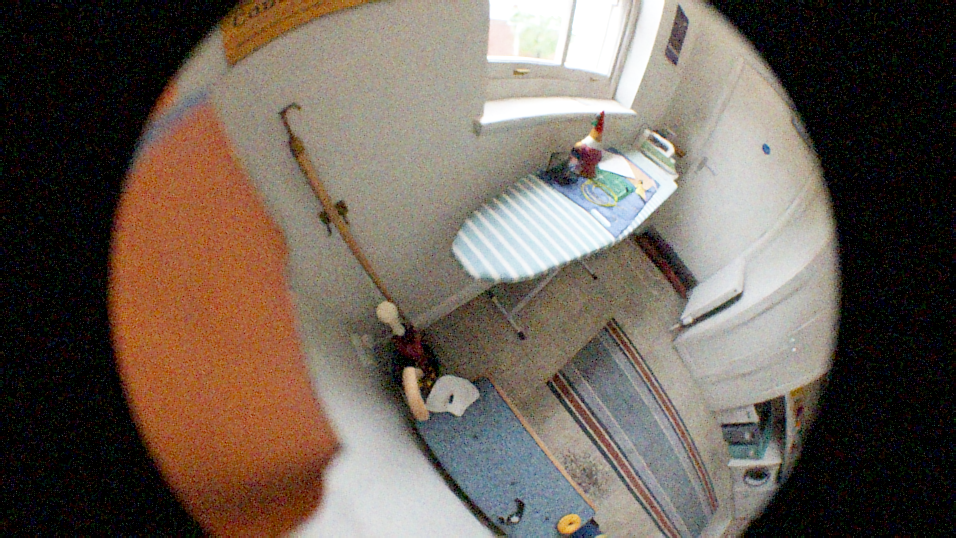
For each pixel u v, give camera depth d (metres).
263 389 0.058
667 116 0.905
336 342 0.648
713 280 1.076
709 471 0.722
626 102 0.691
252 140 0.195
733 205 0.782
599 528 0.723
